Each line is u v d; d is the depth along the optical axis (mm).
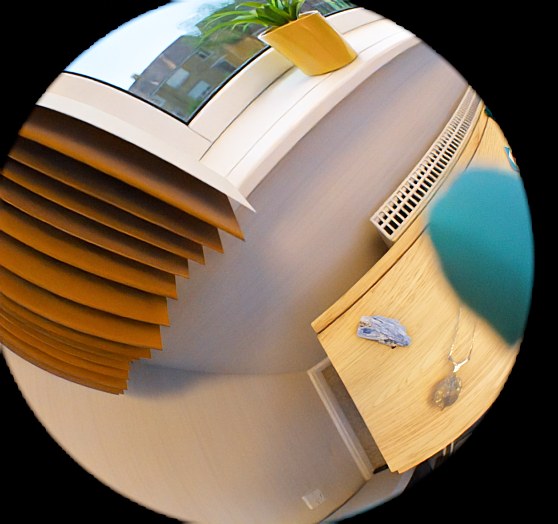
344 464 598
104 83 223
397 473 398
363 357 296
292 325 628
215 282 418
